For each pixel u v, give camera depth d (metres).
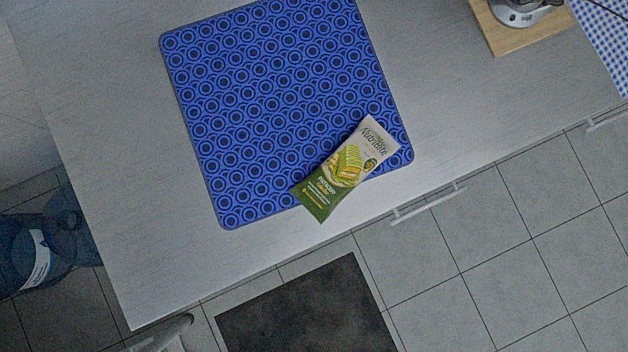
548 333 1.637
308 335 1.610
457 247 1.662
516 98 0.796
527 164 1.701
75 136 0.770
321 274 1.633
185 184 0.766
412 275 1.647
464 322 1.634
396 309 1.633
